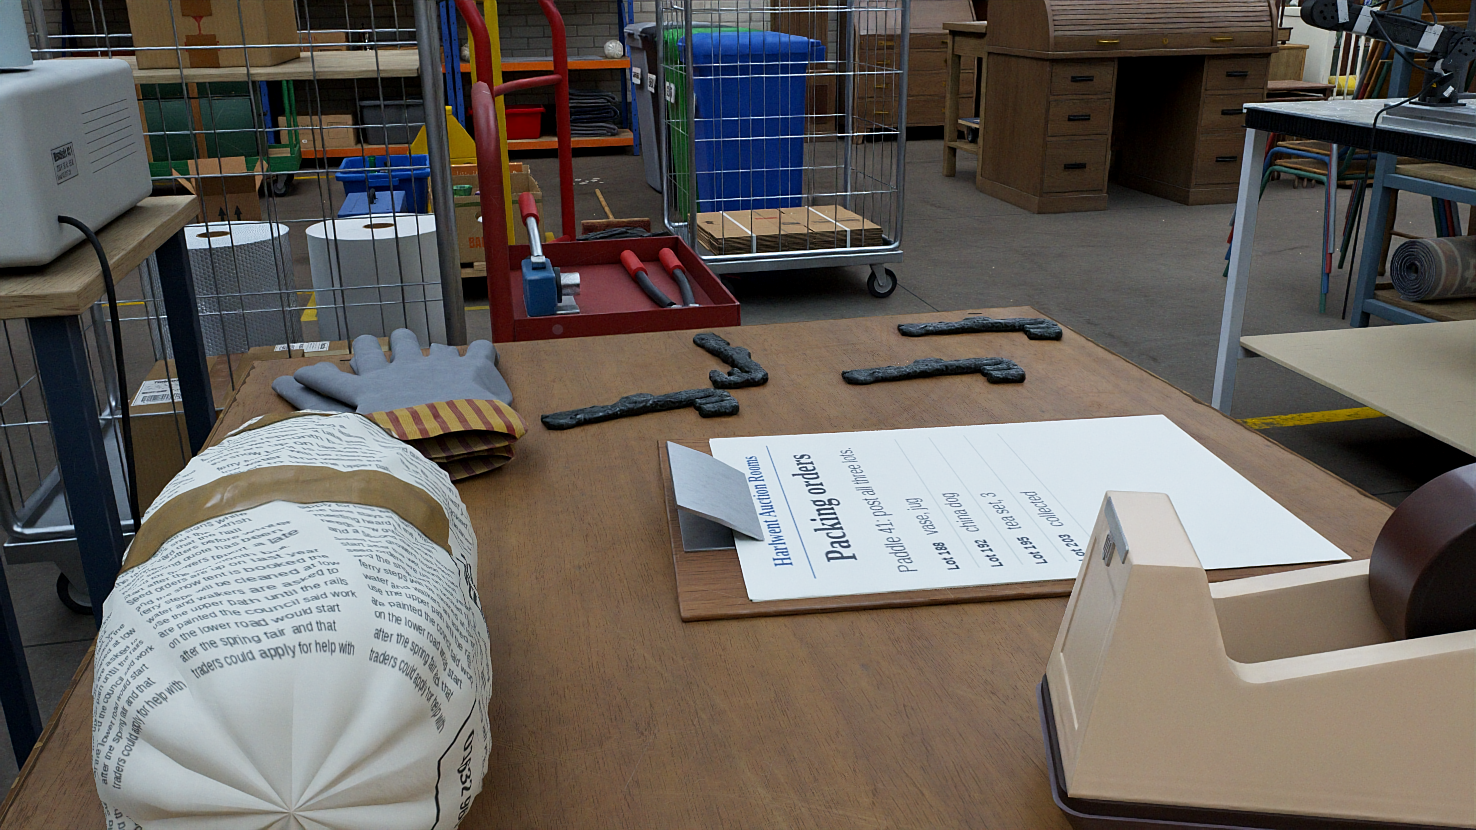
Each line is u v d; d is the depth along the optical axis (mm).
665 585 580
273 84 7905
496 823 416
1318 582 410
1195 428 773
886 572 579
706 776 439
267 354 2435
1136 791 380
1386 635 413
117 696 339
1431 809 368
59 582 2158
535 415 812
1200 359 3588
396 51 2519
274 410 828
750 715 476
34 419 3208
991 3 6139
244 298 2920
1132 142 6482
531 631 540
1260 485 685
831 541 612
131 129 1208
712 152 4812
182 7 2014
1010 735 461
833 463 711
